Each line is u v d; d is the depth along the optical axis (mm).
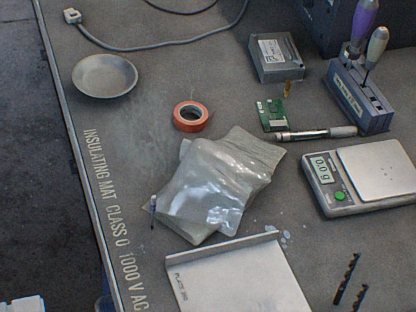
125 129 1190
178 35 1361
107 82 1239
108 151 1155
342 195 1104
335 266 1048
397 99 1297
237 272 1022
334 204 1095
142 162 1146
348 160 1149
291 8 1447
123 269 1013
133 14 1390
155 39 1347
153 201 1009
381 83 1322
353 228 1097
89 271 2025
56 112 2418
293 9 1446
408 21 1341
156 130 1194
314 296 1012
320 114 1254
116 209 1080
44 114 2407
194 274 1013
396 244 1084
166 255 1035
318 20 1349
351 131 1215
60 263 2034
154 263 1024
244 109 1246
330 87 1294
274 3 1453
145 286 998
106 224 1061
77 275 2014
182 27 1377
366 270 1048
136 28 1363
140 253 1033
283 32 1346
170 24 1380
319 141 1211
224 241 1060
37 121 2383
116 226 1060
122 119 1204
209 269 1021
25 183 2210
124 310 972
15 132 2343
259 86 1288
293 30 1401
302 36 1392
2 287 1969
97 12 1384
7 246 2056
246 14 1421
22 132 2346
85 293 1979
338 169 1144
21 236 2082
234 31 1383
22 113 2401
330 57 1349
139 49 1320
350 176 1127
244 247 1049
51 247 2067
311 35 1389
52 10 1375
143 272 1013
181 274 1011
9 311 1092
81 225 2126
